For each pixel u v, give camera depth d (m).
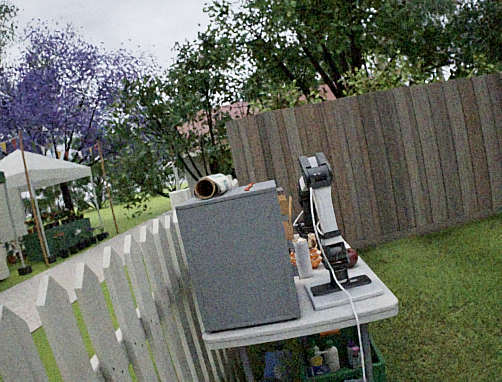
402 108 3.598
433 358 1.600
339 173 3.705
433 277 2.560
